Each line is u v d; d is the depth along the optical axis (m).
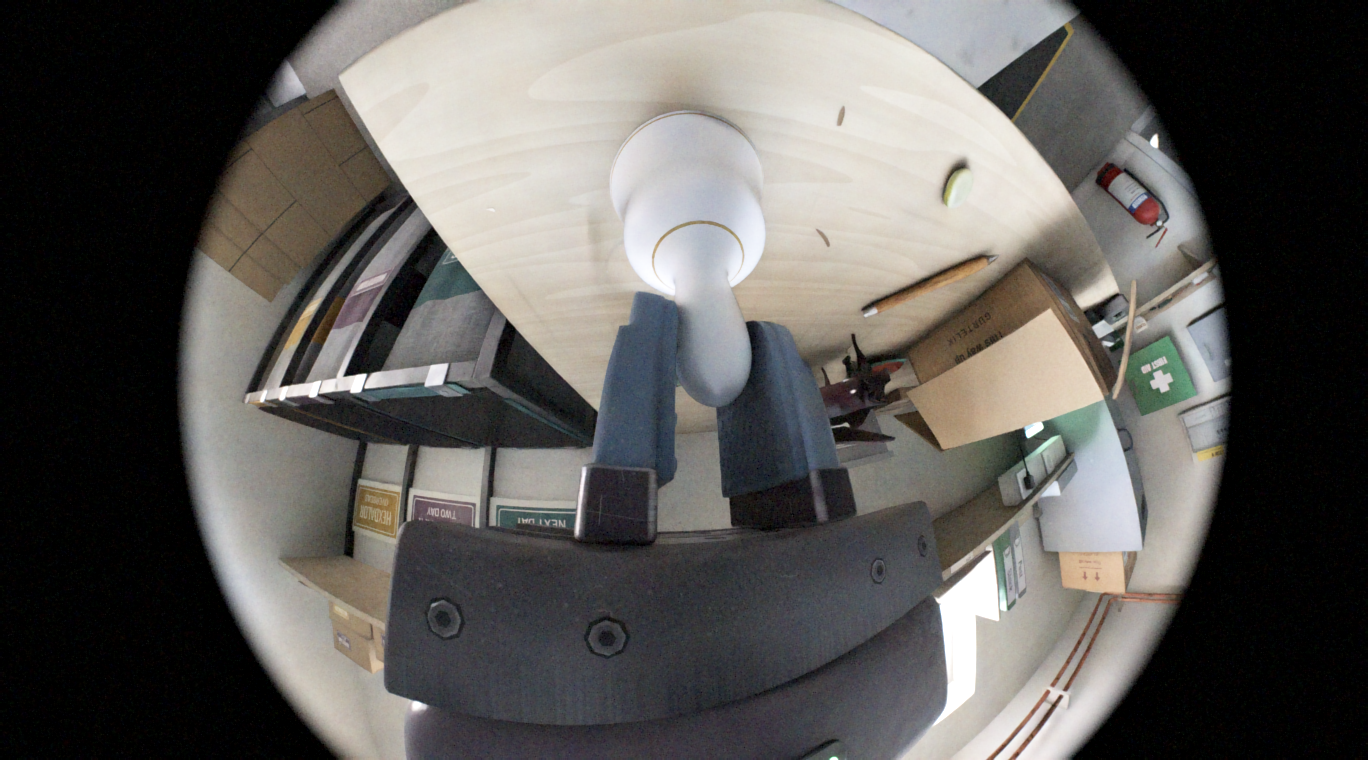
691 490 0.602
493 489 0.536
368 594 0.207
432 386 0.195
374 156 0.319
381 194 0.441
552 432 0.578
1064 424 0.512
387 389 0.186
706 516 0.577
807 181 0.101
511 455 0.582
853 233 0.131
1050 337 0.105
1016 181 0.072
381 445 0.508
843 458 0.404
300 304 0.239
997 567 0.314
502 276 0.129
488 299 0.294
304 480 0.241
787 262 0.154
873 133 0.074
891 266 0.156
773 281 0.171
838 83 0.057
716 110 0.071
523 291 0.145
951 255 0.140
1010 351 0.141
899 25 0.071
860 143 0.080
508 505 0.504
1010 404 0.152
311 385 0.158
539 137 0.068
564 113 0.062
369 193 0.363
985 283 0.167
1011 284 0.147
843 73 0.053
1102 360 0.092
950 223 0.114
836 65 0.051
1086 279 0.131
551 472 0.580
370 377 0.185
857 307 0.205
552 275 0.139
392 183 0.435
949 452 0.698
